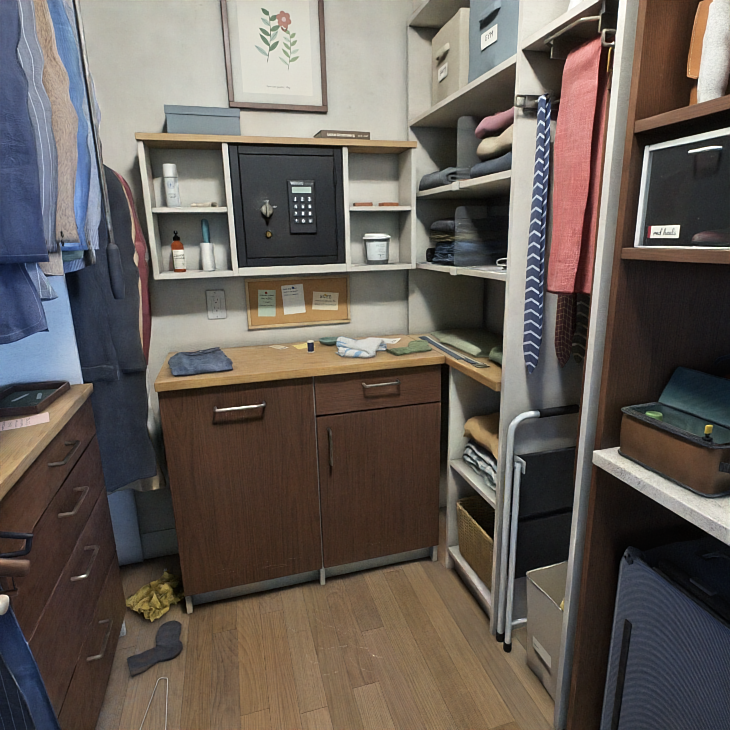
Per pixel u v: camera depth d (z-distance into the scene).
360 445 1.808
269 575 1.828
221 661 1.590
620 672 1.136
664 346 1.075
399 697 1.453
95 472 1.468
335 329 2.124
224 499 1.710
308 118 1.898
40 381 1.444
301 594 1.881
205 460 1.659
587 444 1.136
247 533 1.764
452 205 2.109
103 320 1.493
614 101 0.961
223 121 1.688
